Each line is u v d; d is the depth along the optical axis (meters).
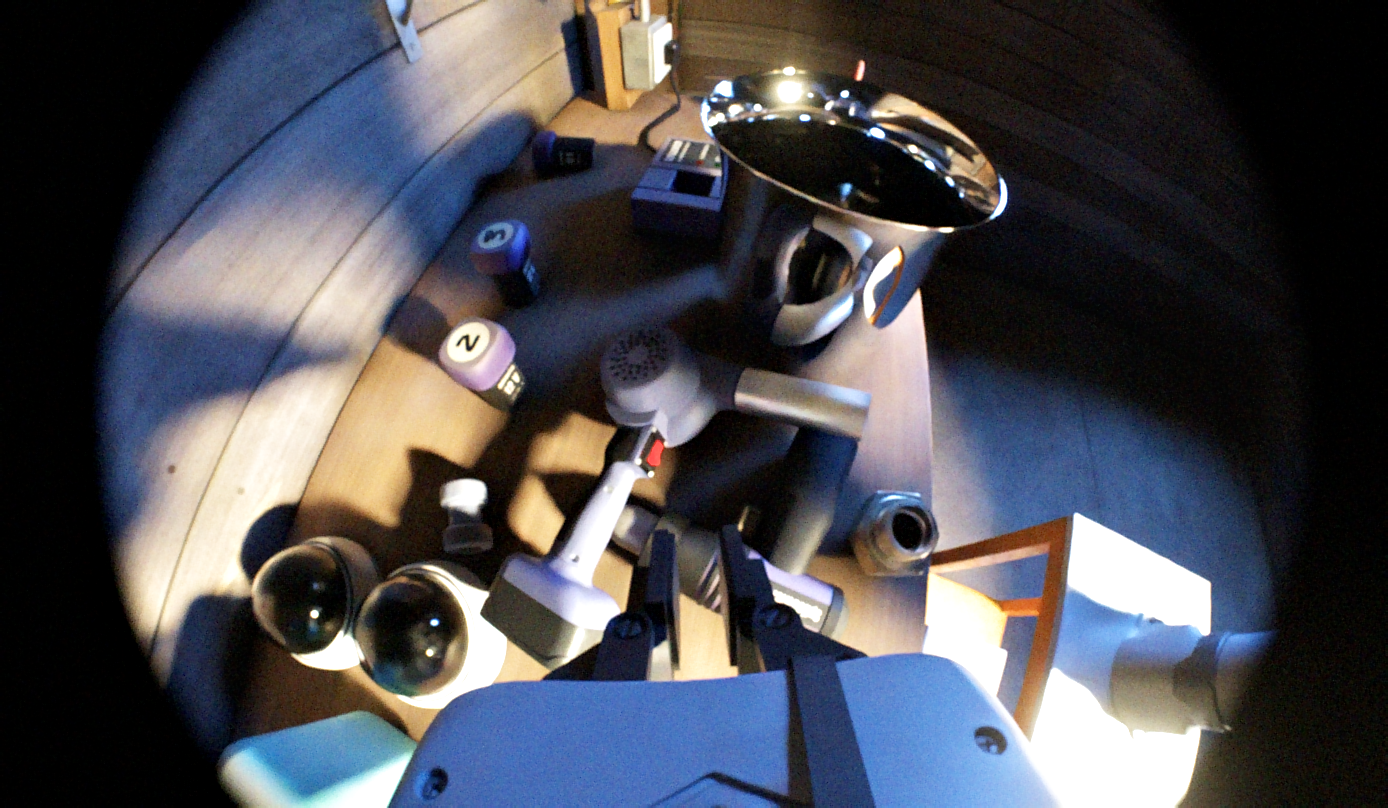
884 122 0.268
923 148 0.259
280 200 0.228
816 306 0.256
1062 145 1.070
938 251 0.214
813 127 0.289
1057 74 0.870
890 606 0.295
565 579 0.231
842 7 0.934
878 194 0.318
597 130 0.587
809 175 0.332
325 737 0.156
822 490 0.284
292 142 0.218
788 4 0.965
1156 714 0.262
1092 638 0.359
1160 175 0.963
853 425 0.263
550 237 0.462
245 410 0.239
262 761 0.107
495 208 0.491
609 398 0.289
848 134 0.288
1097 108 0.896
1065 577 0.403
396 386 0.365
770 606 0.097
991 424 1.360
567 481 0.333
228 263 0.198
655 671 0.091
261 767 0.104
